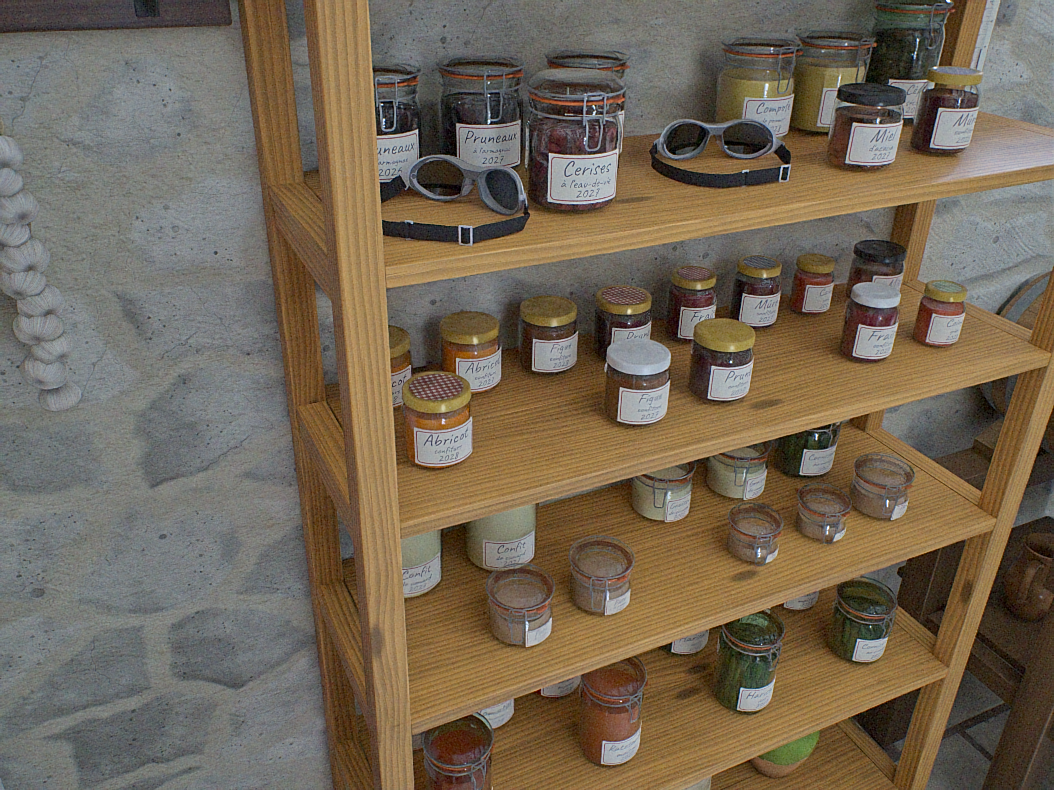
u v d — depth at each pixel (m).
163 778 1.487
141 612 1.333
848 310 1.364
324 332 1.259
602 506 1.575
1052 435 1.762
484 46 1.178
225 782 1.549
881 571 2.136
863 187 1.121
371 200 0.835
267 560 1.386
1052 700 1.734
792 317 1.514
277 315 1.213
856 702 1.654
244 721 1.508
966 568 1.645
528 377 1.320
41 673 1.307
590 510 1.565
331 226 0.844
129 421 1.197
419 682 1.229
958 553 1.936
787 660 1.738
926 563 1.943
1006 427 1.513
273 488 1.335
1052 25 1.592
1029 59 1.605
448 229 0.922
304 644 1.490
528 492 1.080
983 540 1.600
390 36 1.123
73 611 1.285
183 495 1.278
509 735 1.576
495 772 1.512
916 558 1.966
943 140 1.225
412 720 1.174
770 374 1.340
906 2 1.437
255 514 1.341
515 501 1.078
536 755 1.542
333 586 1.390
